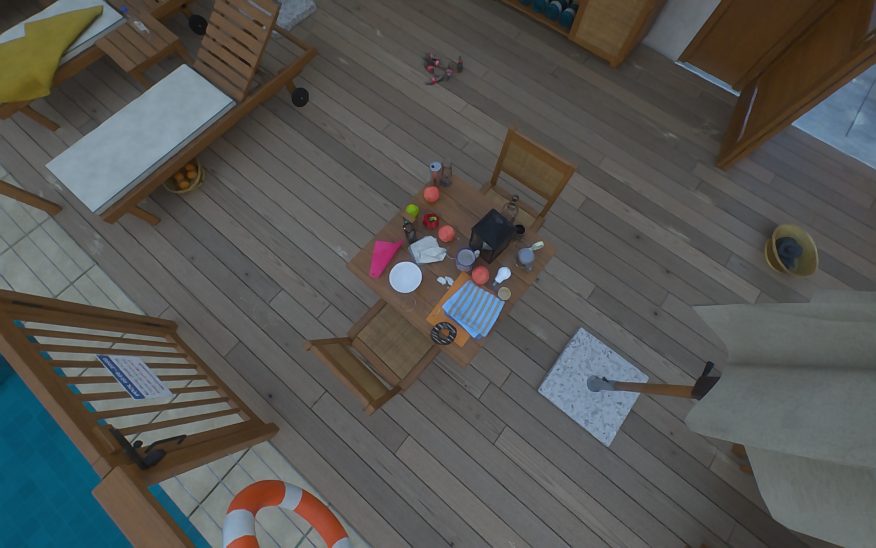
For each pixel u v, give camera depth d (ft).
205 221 8.167
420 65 9.745
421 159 8.749
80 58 8.418
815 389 2.285
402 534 6.212
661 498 6.411
